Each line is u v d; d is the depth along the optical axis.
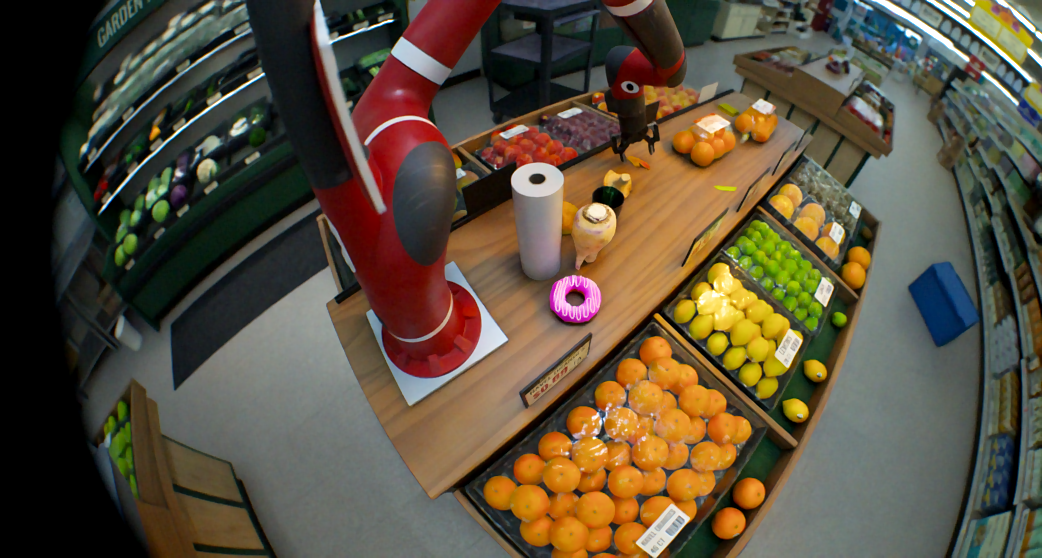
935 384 1.630
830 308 1.016
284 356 1.165
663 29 0.515
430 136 0.371
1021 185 2.165
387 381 0.501
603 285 0.721
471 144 1.231
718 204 0.953
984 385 1.560
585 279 0.683
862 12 13.118
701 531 0.561
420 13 0.387
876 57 6.446
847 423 1.451
